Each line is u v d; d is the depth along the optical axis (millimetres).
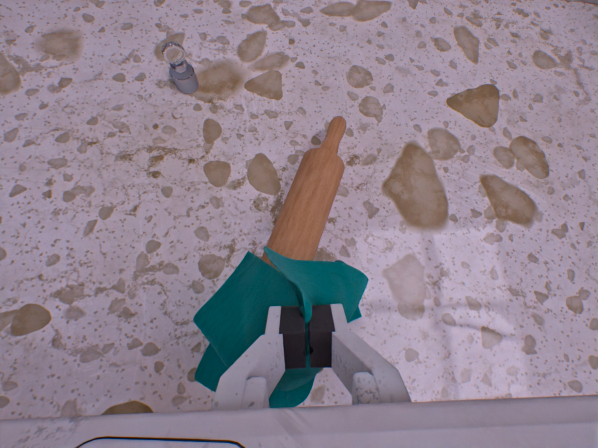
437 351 219
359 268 232
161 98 259
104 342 195
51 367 187
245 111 265
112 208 223
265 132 261
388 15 329
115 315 200
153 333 200
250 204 238
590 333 238
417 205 256
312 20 312
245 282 197
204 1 302
